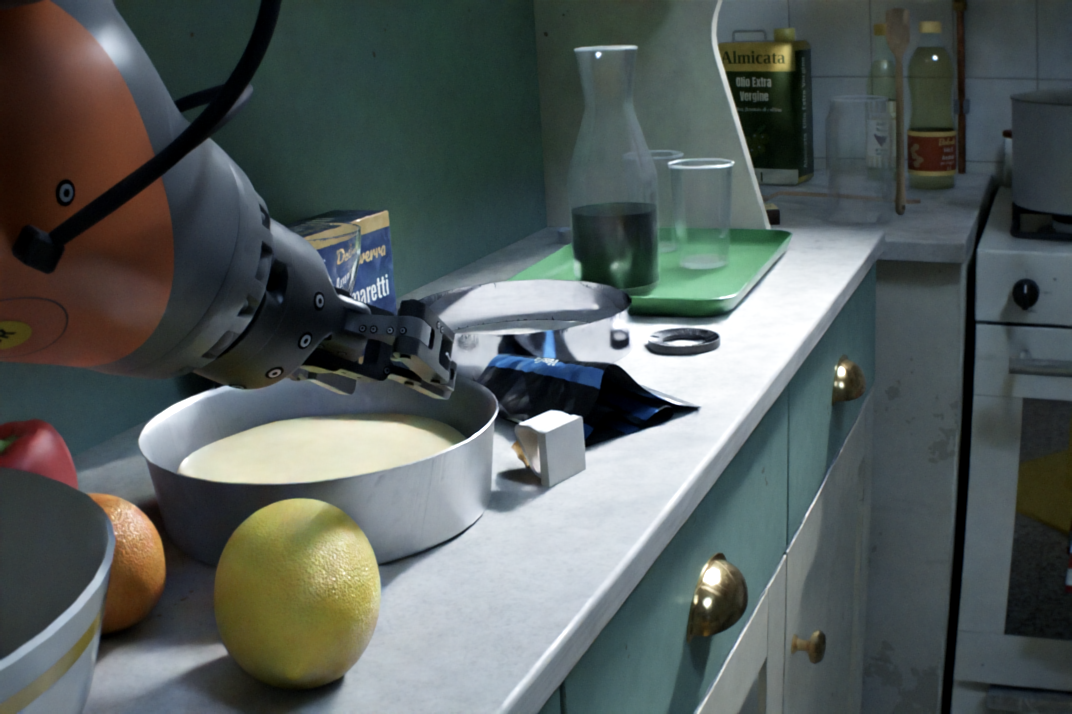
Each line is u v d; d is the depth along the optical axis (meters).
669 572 0.807
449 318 1.202
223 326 0.476
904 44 1.720
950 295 1.620
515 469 0.844
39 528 0.546
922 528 1.725
